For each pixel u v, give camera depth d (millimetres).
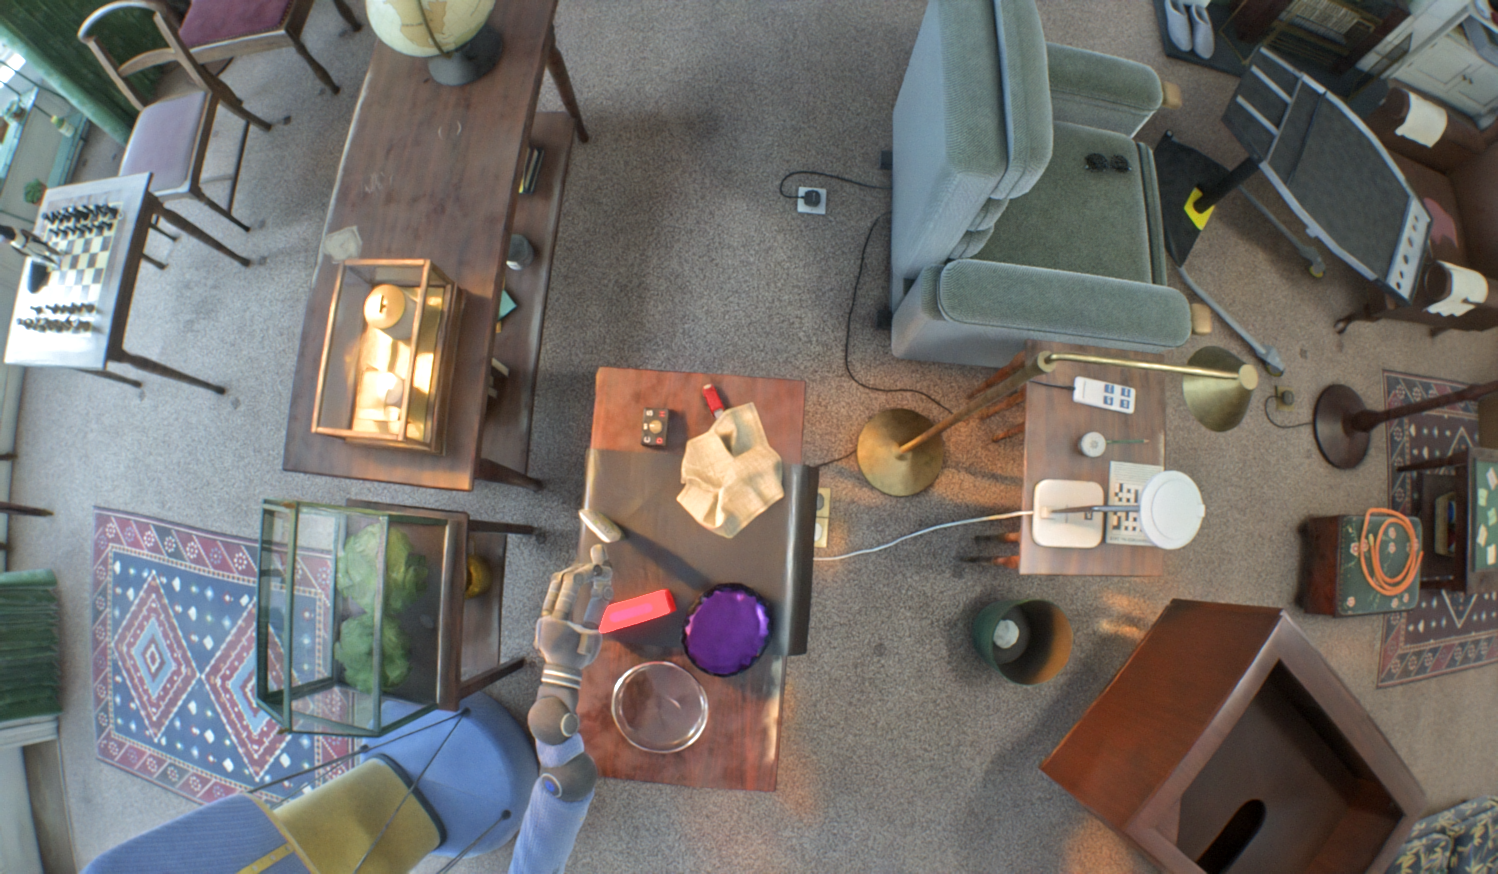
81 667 2200
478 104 1708
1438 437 2335
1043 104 1366
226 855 933
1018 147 1344
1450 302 1800
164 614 2238
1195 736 1406
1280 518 2299
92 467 2319
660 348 2379
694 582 1553
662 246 2426
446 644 1618
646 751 1503
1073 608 2264
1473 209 1940
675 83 2514
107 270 1692
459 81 1704
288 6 2046
